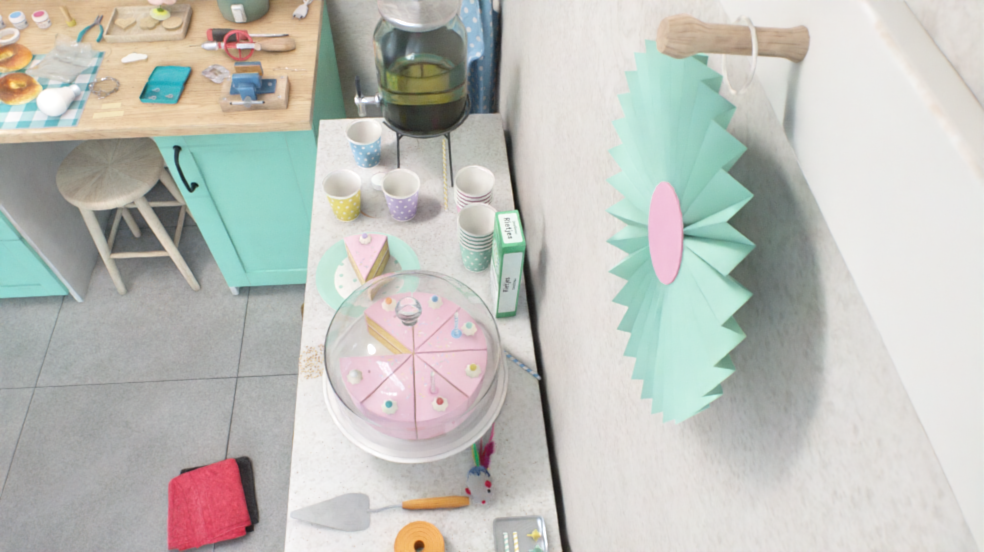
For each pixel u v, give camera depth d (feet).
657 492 1.826
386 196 4.048
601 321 2.363
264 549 5.602
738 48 0.900
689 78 1.036
